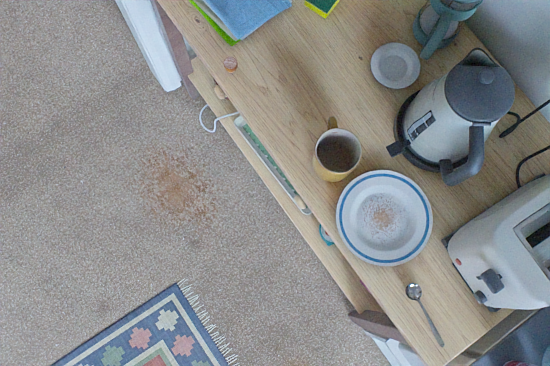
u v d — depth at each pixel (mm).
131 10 1368
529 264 748
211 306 1754
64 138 1870
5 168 1843
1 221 1803
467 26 1039
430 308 921
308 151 979
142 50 1691
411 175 972
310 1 1018
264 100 999
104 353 1711
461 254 858
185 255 1789
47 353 1714
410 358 1298
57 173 1842
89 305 1749
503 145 987
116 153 1861
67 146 1864
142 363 1707
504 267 754
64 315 1741
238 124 1654
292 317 1751
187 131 1882
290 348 1729
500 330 968
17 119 1882
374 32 1032
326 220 952
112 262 1780
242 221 1816
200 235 1804
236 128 1638
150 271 1775
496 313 921
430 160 946
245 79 1007
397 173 954
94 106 1897
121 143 1869
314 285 1774
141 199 1827
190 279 1772
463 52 1026
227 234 1806
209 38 1024
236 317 1748
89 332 1730
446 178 887
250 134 1650
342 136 931
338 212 938
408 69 1010
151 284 1766
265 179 1625
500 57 1021
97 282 1765
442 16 895
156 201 1827
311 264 1789
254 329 1740
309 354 1726
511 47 977
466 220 956
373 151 981
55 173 1842
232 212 1823
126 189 1834
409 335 911
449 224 954
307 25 1033
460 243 855
